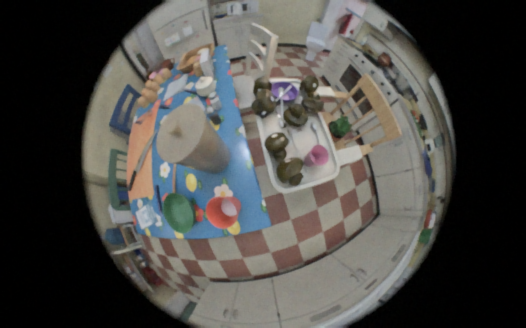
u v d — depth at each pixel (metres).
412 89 0.373
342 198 1.103
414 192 0.440
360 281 0.269
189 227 0.271
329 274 0.542
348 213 1.060
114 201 0.166
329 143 0.391
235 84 0.826
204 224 0.302
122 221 0.455
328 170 0.377
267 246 0.936
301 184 0.354
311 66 1.649
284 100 0.391
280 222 1.011
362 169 1.209
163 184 0.317
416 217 0.319
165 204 0.260
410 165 0.520
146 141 0.348
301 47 1.877
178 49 0.727
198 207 0.315
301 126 0.411
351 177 1.171
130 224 0.626
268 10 0.849
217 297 0.403
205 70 0.372
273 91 0.424
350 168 1.198
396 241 0.356
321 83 1.527
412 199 0.453
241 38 1.102
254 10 0.683
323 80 1.558
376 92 0.315
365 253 0.542
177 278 0.605
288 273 0.754
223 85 0.440
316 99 0.375
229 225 0.226
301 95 0.452
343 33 1.161
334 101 1.444
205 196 0.326
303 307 0.257
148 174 0.315
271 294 0.484
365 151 0.430
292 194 1.087
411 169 0.508
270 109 0.339
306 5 0.672
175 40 0.545
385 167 0.891
